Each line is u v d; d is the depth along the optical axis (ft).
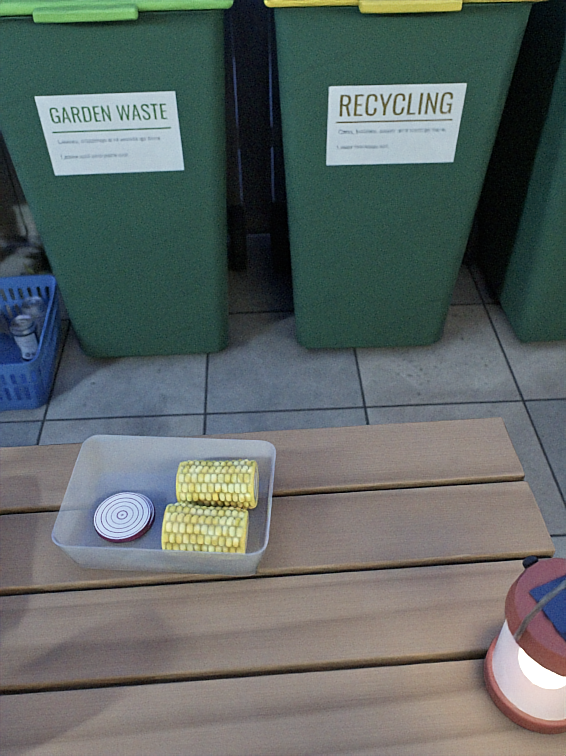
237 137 7.062
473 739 1.803
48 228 5.290
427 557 2.187
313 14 4.318
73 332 6.697
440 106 4.753
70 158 4.900
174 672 1.939
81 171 4.974
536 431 5.726
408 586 2.115
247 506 2.235
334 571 2.190
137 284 5.712
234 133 7.032
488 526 2.264
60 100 4.608
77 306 5.834
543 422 5.791
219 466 2.249
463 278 7.232
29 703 1.882
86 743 1.808
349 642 1.992
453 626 2.022
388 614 2.051
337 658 1.960
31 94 4.571
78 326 5.998
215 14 4.316
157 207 5.220
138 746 1.801
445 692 1.889
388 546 2.215
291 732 1.821
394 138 4.908
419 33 4.415
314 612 2.059
